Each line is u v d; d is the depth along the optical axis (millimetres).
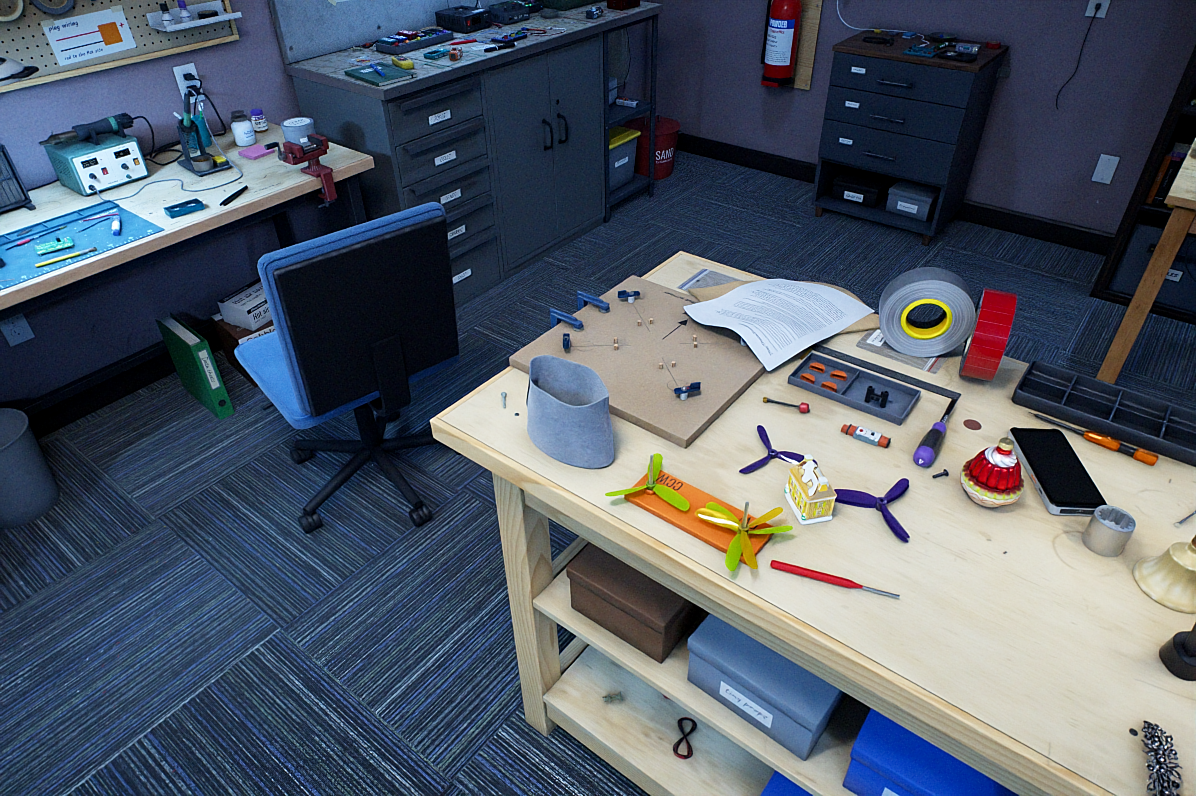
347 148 2452
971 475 1010
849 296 1430
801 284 1456
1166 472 1066
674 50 4197
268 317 2669
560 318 1356
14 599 1991
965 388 1225
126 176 2227
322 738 1679
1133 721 781
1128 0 2914
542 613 1439
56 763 1645
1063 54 3121
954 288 1209
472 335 2950
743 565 949
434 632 1890
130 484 2325
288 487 2303
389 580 2020
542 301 3142
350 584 2011
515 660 1824
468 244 2977
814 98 3846
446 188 2828
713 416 1160
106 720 1721
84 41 2196
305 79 2672
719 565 949
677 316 1376
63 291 1871
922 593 911
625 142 3684
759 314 1334
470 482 2310
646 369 1249
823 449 1115
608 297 1433
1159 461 1084
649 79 4384
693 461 1100
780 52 3659
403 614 1934
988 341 1154
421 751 1652
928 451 1072
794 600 906
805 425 1159
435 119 2671
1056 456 1071
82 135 2142
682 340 1315
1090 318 2972
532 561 1337
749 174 4174
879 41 3263
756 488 1054
